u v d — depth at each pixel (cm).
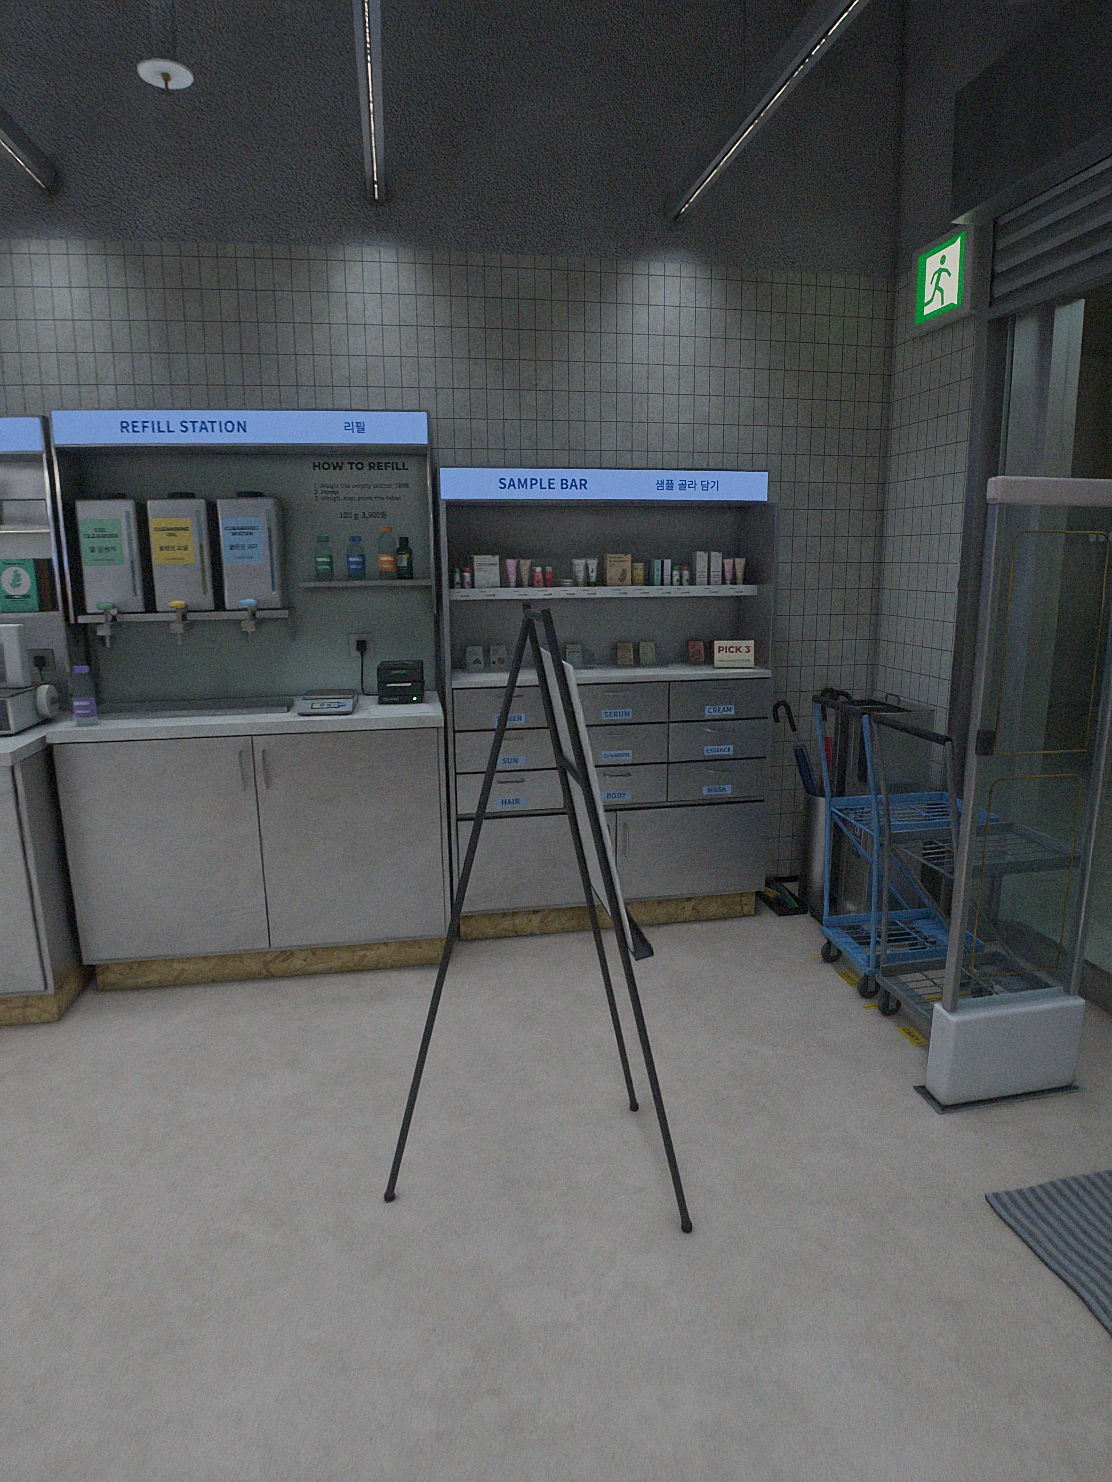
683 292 310.9
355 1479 125.2
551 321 304.7
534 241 298.1
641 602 329.9
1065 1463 124.6
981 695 193.7
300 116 276.6
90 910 265.9
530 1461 128.1
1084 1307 153.0
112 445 265.8
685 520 326.5
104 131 267.0
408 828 279.2
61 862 262.9
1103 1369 140.1
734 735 312.3
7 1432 130.6
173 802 263.9
